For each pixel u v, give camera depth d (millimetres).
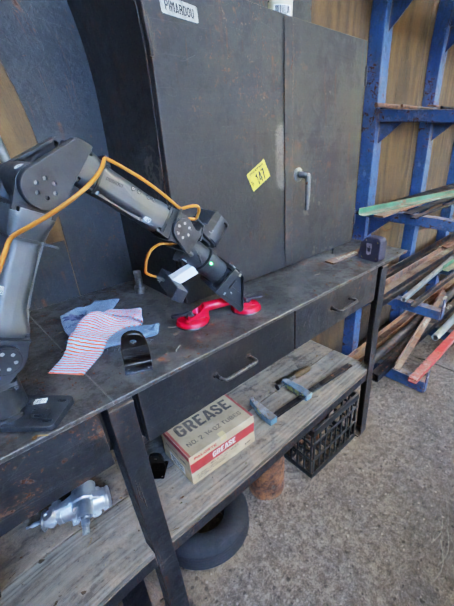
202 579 1210
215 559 1206
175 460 1144
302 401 1426
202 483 1101
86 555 909
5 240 500
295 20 919
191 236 730
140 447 763
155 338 805
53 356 740
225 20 780
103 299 983
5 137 788
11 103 783
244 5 803
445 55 2007
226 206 944
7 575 898
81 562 897
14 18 770
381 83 1633
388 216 1835
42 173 490
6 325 519
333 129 1169
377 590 1182
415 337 2374
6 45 766
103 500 991
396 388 2115
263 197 1032
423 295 1980
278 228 1119
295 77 980
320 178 1198
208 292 988
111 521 986
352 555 1283
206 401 884
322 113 1107
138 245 1009
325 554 1287
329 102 1114
